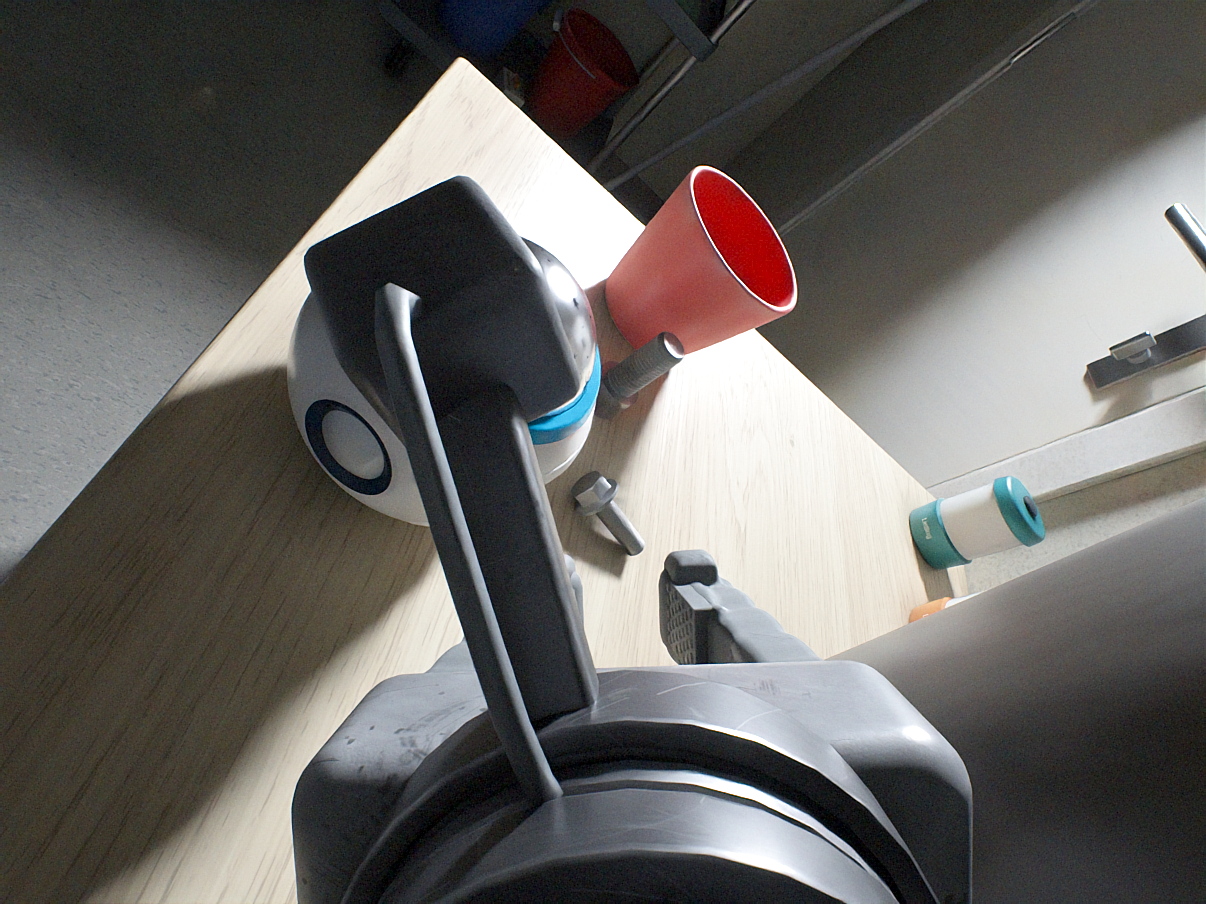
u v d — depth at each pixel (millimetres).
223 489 236
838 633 474
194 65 1211
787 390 584
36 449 818
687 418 457
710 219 453
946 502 628
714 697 73
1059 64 1032
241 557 231
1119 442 633
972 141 1096
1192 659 106
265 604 230
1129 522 601
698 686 75
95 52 1089
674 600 195
